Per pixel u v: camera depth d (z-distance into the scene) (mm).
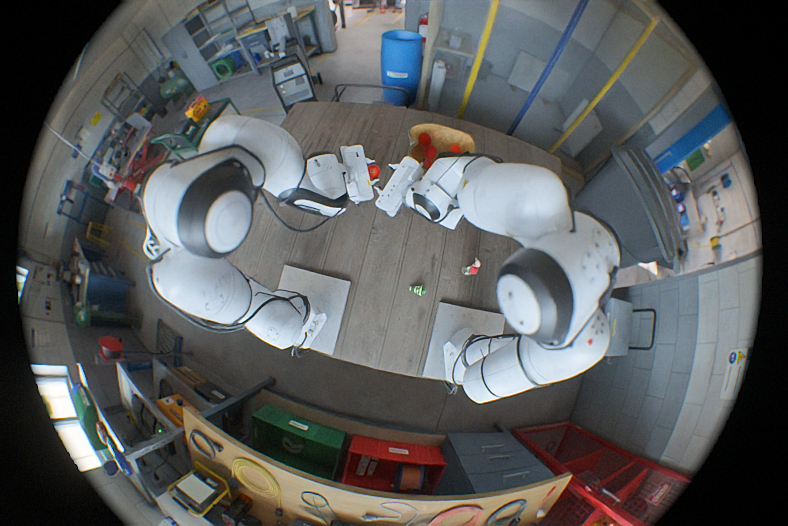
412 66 1428
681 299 474
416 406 1360
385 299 803
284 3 1228
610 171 633
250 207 213
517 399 1342
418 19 1602
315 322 706
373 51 2272
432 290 809
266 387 1222
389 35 1267
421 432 1144
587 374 1293
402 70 1460
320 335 758
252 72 2193
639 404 566
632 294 1017
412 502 470
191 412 534
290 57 1040
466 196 305
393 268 827
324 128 983
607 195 710
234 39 1539
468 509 435
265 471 480
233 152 201
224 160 176
